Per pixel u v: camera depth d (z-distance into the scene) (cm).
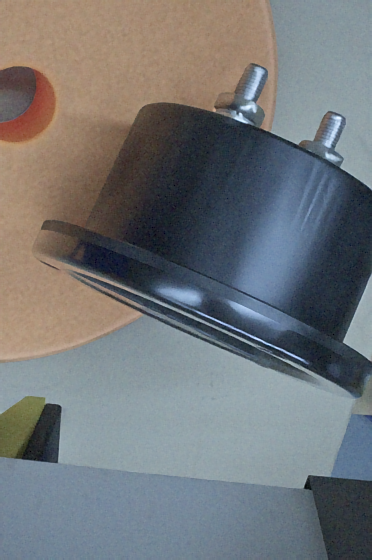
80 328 31.5
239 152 24.4
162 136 25.4
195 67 29.7
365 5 33.3
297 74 33.4
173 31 29.0
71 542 7.0
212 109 30.3
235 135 24.5
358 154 35.3
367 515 7.5
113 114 29.3
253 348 29.8
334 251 25.0
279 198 24.3
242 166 24.4
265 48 30.2
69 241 24.6
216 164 24.5
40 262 30.2
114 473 8.1
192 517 7.5
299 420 38.7
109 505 7.6
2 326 30.6
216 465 38.1
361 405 99.4
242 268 24.2
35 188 29.3
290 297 24.5
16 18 27.4
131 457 36.6
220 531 7.4
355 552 6.8
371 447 157.5
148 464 37.0
